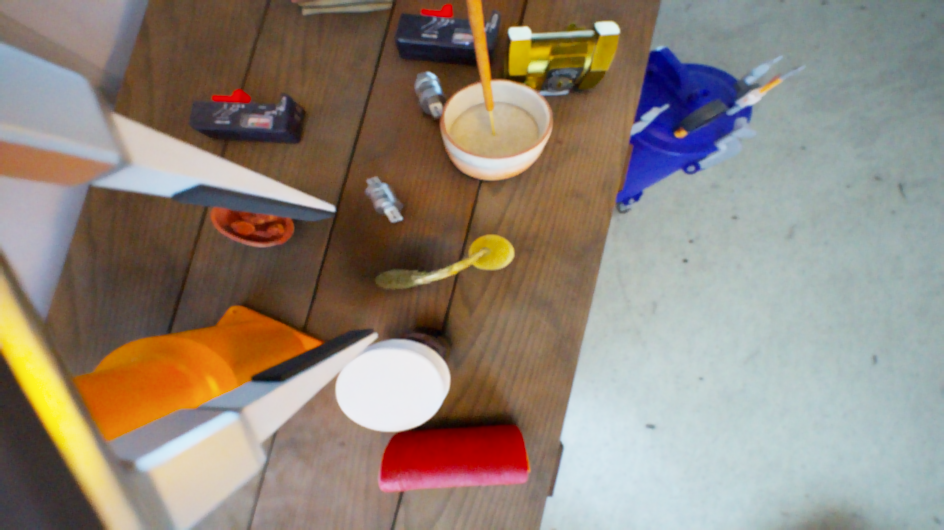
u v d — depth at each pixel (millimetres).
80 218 259
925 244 853
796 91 895
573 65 207
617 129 244
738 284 868
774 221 875
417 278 224
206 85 262
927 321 840
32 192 260
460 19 233
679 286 875
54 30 250
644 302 876
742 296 865
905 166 869
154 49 266
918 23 893
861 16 901
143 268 254
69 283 256
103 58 283
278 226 228
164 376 152
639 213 893
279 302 247
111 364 171
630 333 872
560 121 246
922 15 894
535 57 207
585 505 848
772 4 915
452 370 238
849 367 841
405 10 258
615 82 246
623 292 880
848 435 831
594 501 848
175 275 252
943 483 813
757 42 910
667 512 838
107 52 285
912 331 840
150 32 267
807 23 907
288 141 250
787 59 903
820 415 837
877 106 883
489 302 240
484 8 255
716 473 839
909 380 833
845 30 901
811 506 823
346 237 248
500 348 237
